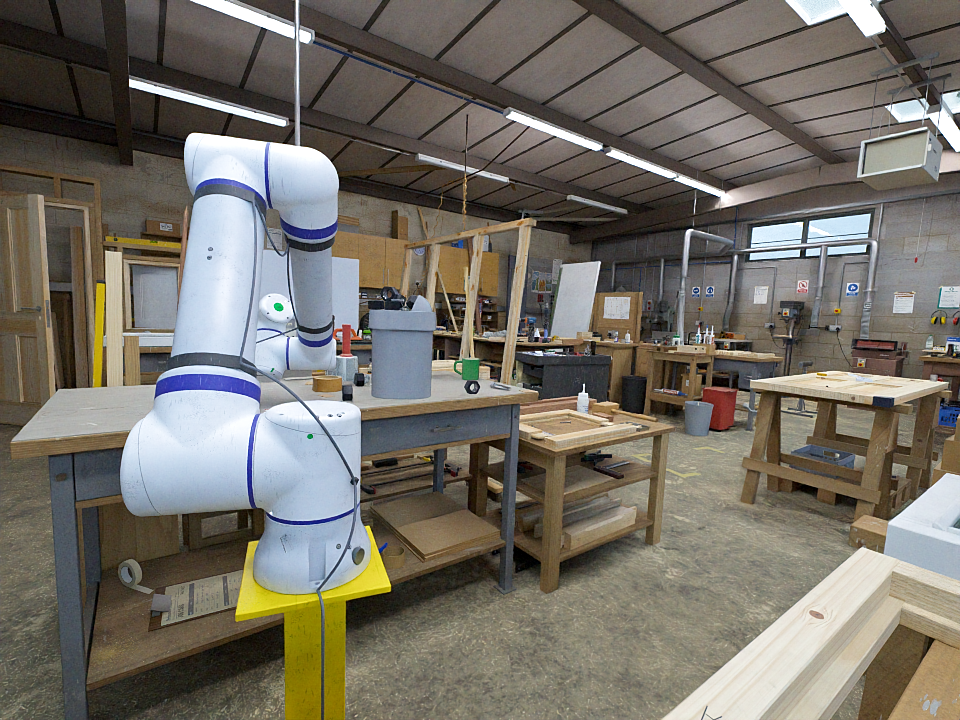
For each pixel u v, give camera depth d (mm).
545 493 1898
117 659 1193
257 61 4453
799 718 389
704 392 4972
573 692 1416
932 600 542
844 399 2547
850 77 4541
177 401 715
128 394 1466
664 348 5274
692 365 4971
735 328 8465
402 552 1720
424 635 1640
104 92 4984
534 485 2062
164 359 3040
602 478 2187
